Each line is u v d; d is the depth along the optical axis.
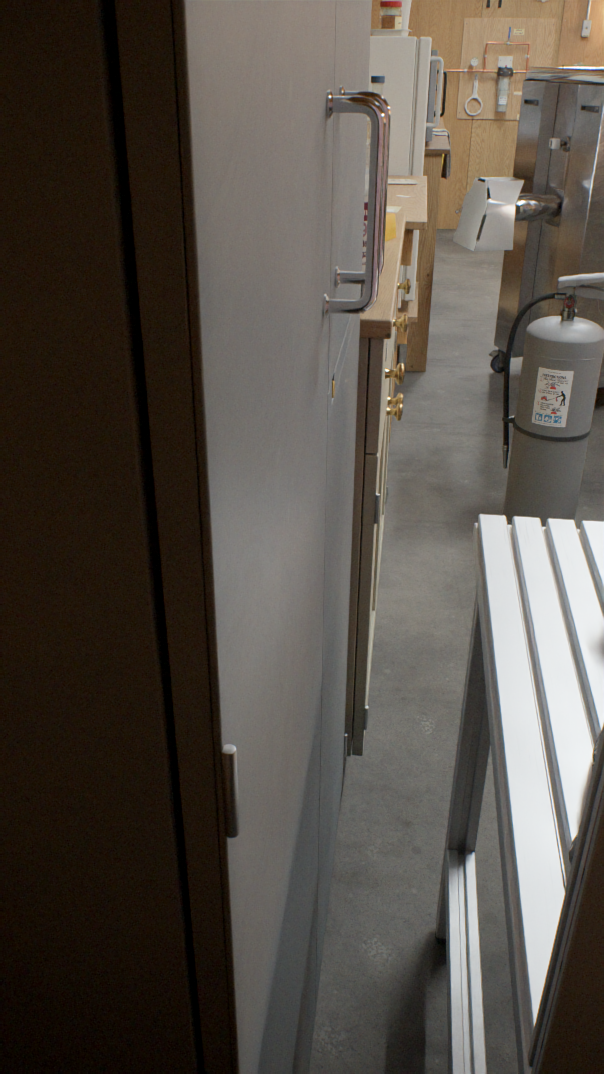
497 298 5.022
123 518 0.316
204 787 0.379
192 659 0.346
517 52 6.338
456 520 2.631
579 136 3.009
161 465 0.307
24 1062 0.499
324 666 0.938
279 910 0.639
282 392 0.478
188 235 0.268
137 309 0.292
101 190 0.262
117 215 0.267
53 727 0.370
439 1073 1.202
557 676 0.783
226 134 0.299
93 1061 0.490
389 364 1.728
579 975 0.410
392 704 1.886
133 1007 0.461
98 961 0.445
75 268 0.274
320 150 0.585
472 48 6.360
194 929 0.427
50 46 0.245
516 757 0.693
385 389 1.514
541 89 3.209
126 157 0.271
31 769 0.384
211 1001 0.453
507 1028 1.258
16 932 0.441
